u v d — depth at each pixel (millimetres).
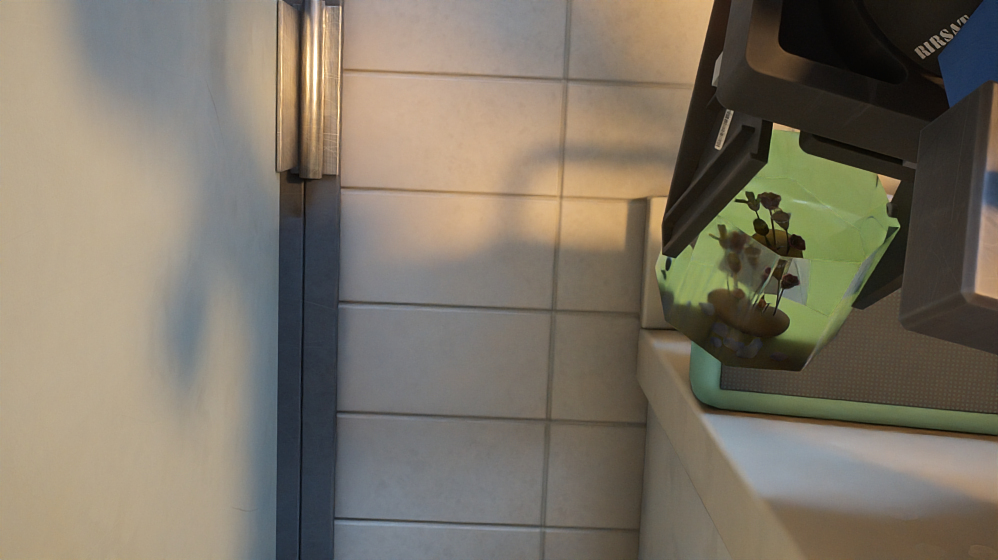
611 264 719
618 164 709
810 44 253
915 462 445
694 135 318
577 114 704
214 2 455
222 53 474
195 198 434
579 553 751
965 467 441
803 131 265
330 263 706
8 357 256
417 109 703
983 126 180
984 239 173
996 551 353
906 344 477
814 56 252
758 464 434
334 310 711
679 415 557
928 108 236
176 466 419
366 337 726
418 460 740
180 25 402
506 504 745
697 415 512
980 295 170
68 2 287
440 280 720
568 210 714
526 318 725
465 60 698
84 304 308
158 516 395
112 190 329
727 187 280
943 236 182
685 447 537
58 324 288
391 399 733
